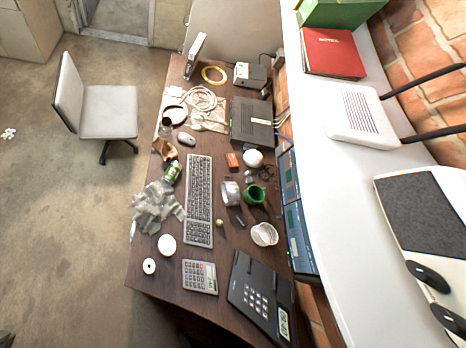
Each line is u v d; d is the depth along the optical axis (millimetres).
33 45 2654
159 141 1528
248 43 1794
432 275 597
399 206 654
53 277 1853
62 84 1655
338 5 955
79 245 1945
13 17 2387
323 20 1007
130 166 2255
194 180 1440
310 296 1153
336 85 864
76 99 1888
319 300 1110
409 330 615
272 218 1359
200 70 1884
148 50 2989
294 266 1078
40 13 2607
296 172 1133
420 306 633
